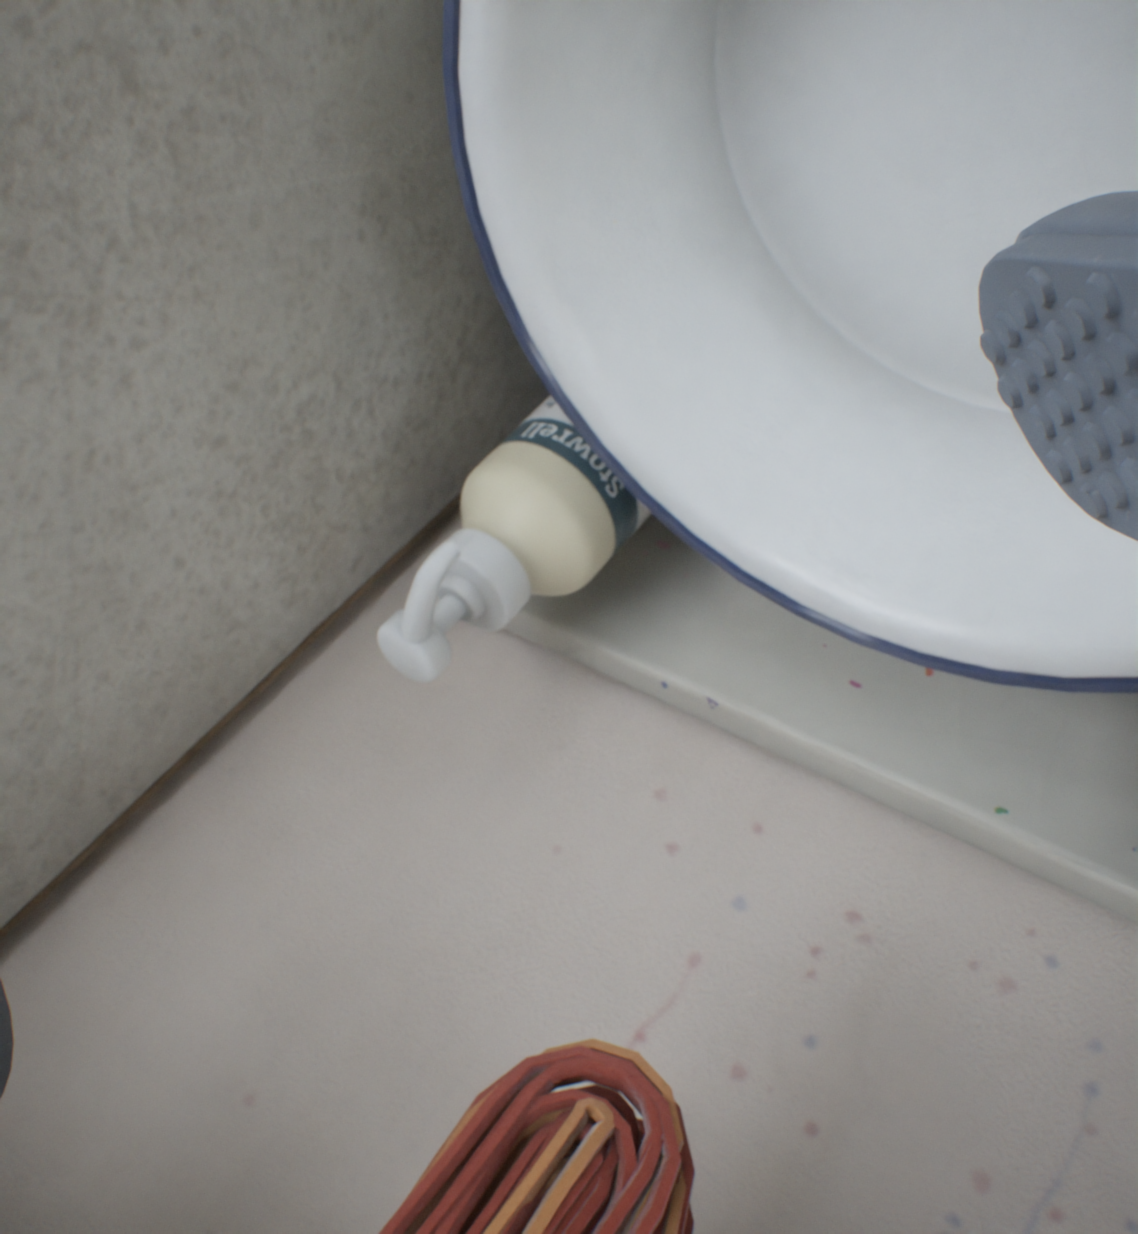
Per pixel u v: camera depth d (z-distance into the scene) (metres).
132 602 0.413
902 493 0.382
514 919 0.418
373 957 0.413
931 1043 0.373
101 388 0.371
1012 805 0.396
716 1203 0.348
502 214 0.352
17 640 0.380
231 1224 0.358
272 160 0.393
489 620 0.417
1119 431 0.084
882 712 0.427
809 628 0.458
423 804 0.455
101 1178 0.371
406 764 0.468
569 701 0.481
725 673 0.447
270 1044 0.396
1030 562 0.353
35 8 0.311
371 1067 0.387
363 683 0.499
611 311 0.377
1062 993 0.380
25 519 0.366
